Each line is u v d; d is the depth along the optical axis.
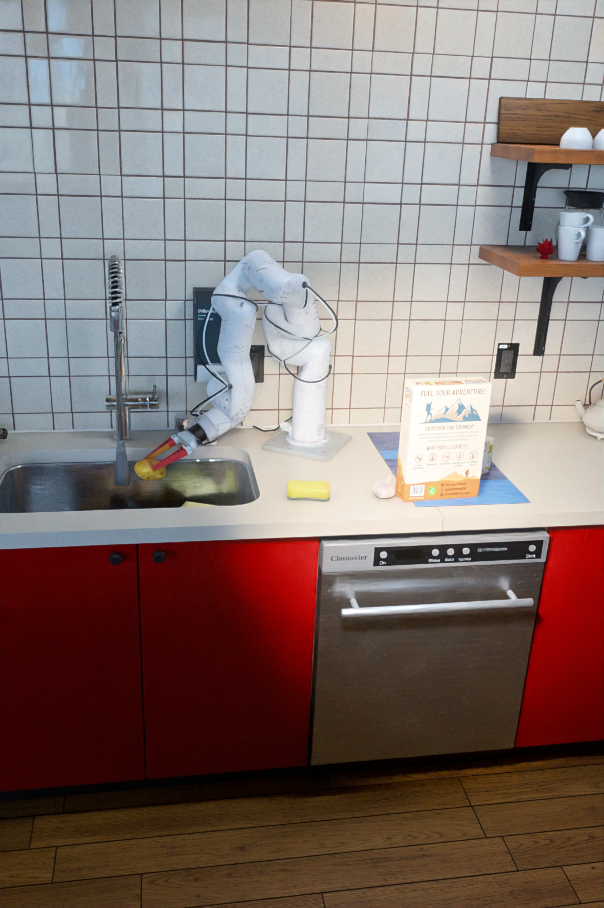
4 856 2.160
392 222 2.456
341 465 2.369
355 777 2.465
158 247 2.376
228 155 2.315
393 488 2.166
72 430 2.532
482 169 2.441
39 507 2.440
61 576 2.013
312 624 2.179
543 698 2.399
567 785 2.469
